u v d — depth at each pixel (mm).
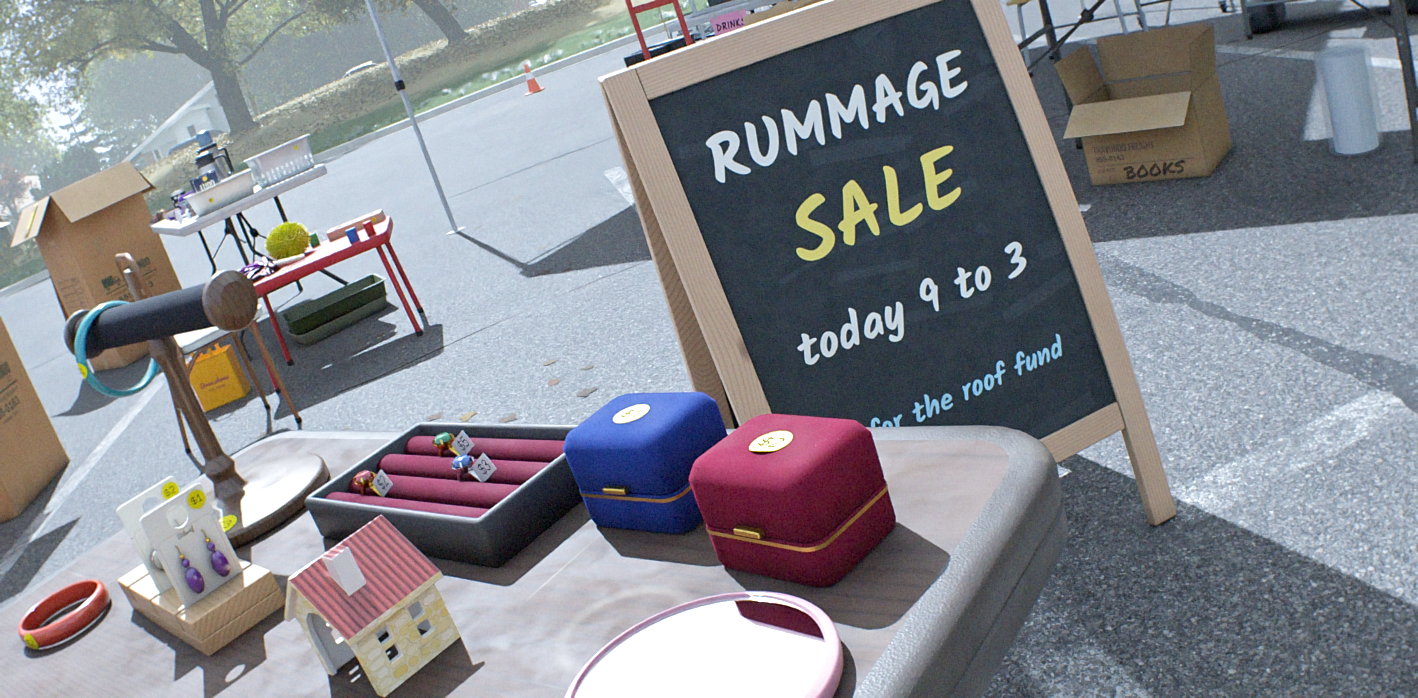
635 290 4011
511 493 609
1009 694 1437
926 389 1582
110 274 6396
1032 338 1612
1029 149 1600
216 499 803
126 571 781
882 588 463
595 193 6254
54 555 3383
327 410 3893
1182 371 2099
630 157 1566
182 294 714
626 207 5551
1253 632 1357
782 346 1540
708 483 497
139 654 633
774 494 468
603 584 544
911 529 498
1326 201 2642
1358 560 1394
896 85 1561
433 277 5544
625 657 458
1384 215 2431
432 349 4194
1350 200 2592
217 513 780
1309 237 2472
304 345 5092
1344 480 1574
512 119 13505
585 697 439
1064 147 3961
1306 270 2312
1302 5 5181
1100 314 1627
